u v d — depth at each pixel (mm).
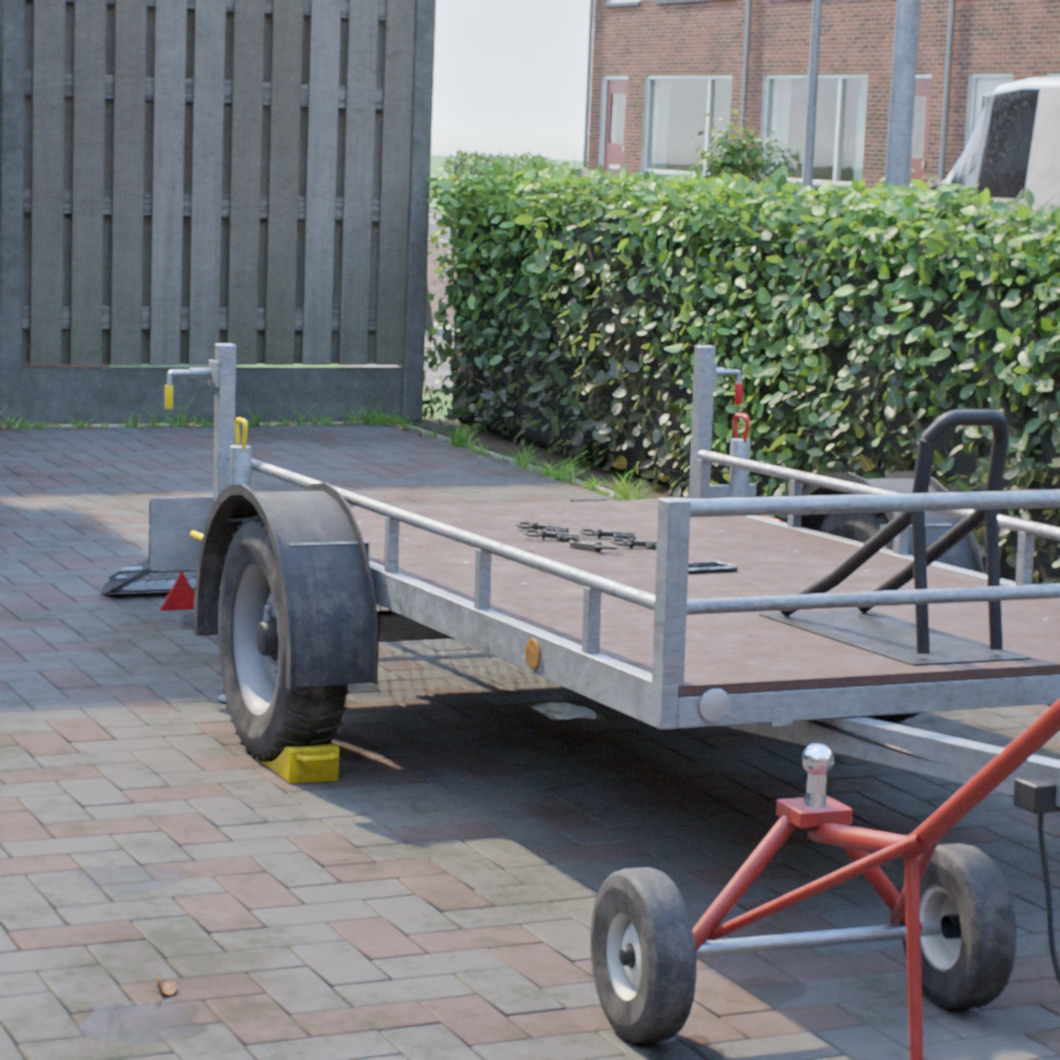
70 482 9564
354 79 11592
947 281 8151
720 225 9276
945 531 5906
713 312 9314
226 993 4041
